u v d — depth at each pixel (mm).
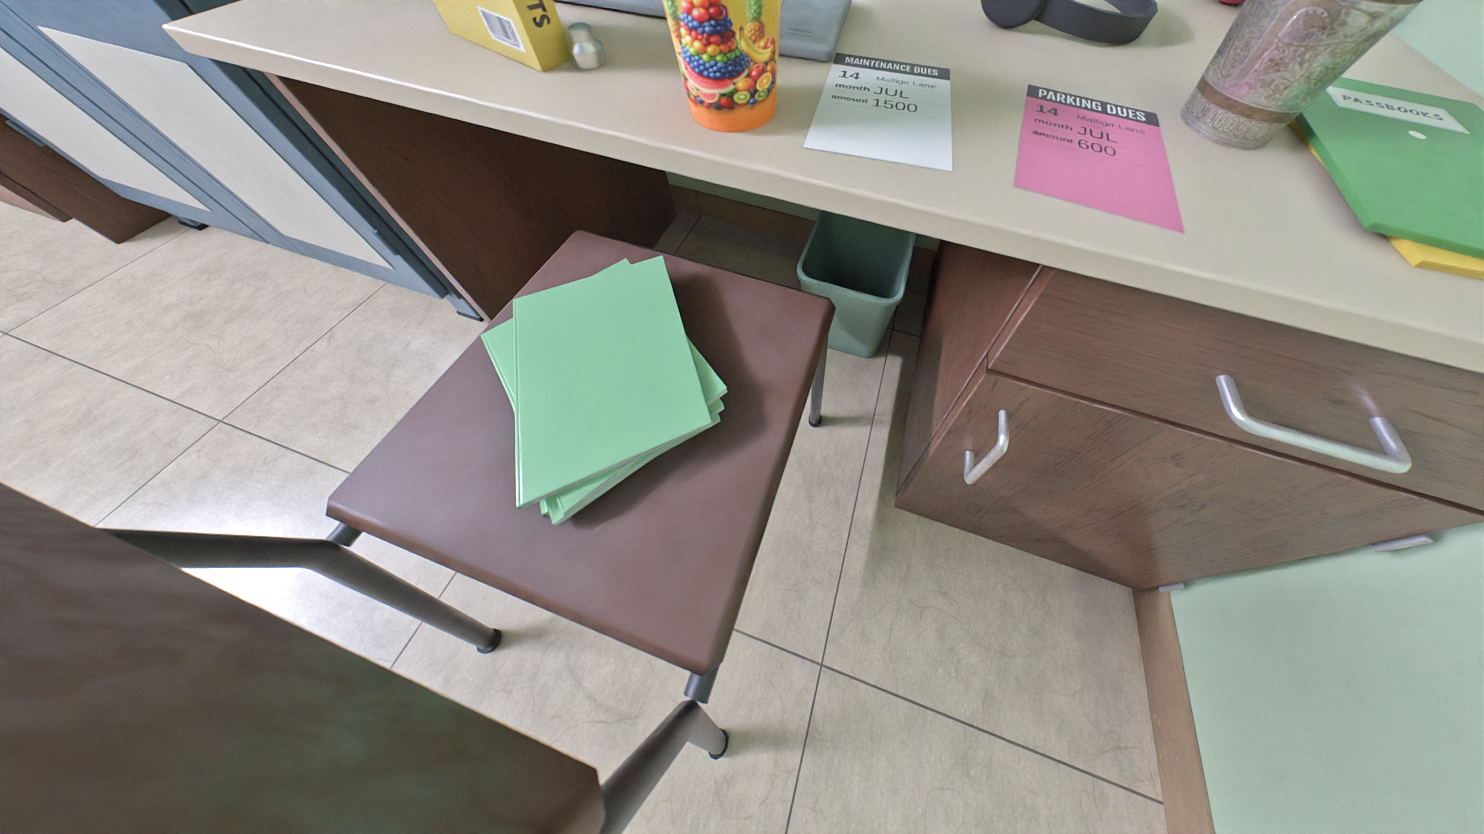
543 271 597
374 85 356
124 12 540
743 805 588
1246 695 543
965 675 684
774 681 667
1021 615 736
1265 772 502
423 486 423
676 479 440
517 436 424
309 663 185
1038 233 275
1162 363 339
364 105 513
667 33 428
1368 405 310
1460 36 489
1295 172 334
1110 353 348
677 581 387
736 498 432
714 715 641
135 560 213
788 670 676
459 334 1012
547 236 832
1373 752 417
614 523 413
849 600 736
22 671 133
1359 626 450
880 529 805
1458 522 369
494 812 145
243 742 137
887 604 735
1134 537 575
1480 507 350
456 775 154
